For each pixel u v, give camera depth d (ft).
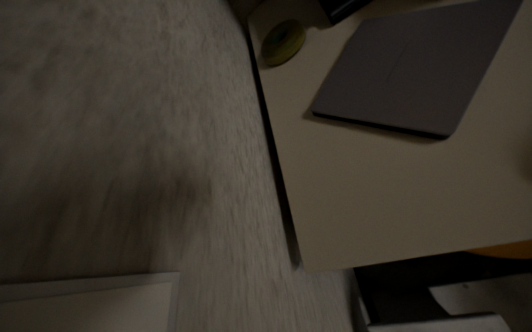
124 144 0.268
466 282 1.391
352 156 0.602
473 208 0.414
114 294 0.192
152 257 0.245
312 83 0.815
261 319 0.396
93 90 0.256
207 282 0.308
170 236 0.279
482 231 0.394
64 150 0.204
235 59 0.967
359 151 0.595
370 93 0.600
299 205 0.637
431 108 0.490
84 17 0.284
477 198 0.416
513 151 0.413
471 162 0.444
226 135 0.563
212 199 0.396
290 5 1.159
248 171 0.609
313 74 0.832
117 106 0.279
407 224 0.465
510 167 0.407
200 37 0.659
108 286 0.191
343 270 1.583
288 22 0.947
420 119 0.495
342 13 0.833
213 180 0.424
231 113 0.659
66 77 0.232
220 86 0.659
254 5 1.443
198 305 0.279
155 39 0.423
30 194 0.171
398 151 0.536
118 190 0.238
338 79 0.689
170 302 0.239
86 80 0.253
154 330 0.211
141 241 0.241
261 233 0.534
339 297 1.098
